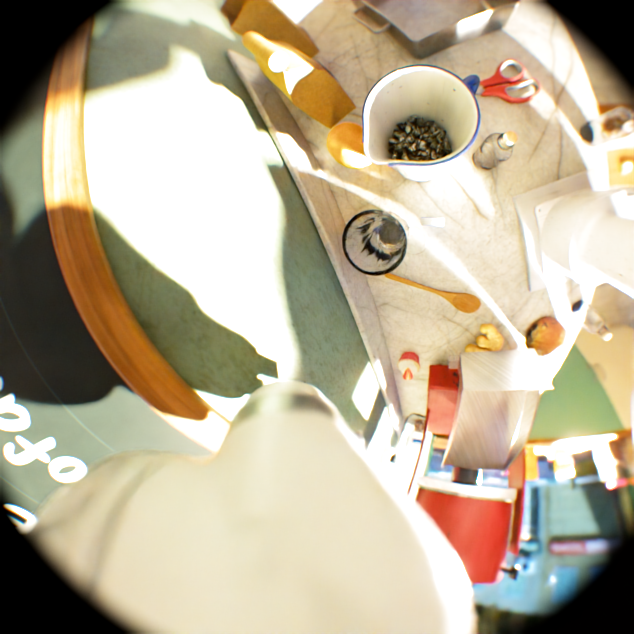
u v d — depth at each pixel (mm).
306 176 204
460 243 200
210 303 114
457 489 149
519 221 114
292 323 187
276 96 138
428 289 268
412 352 392
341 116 152
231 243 130
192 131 69
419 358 392
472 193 144
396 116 100
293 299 192
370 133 98
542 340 132
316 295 227
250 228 147
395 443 610
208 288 113
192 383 93
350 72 84
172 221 82
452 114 60
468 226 177
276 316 170
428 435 938
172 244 85
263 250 160
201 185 97
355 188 241
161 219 74
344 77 94
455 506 100
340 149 160
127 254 56
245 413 58
